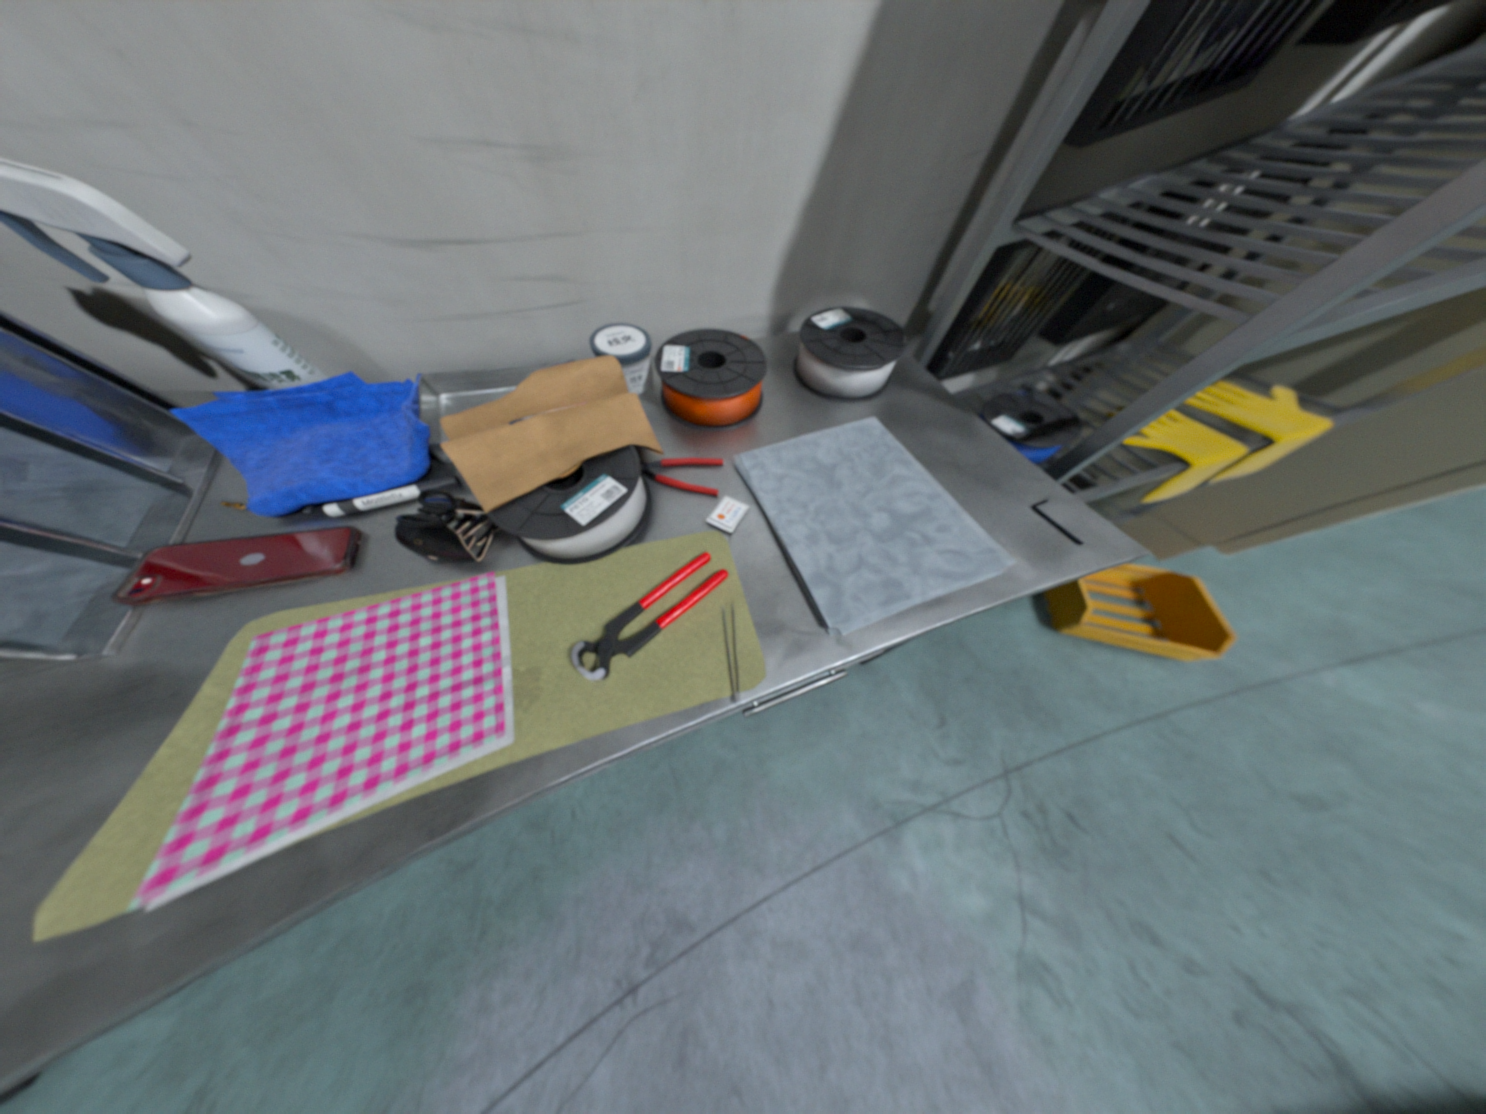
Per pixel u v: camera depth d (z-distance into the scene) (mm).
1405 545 1513
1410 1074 905
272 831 325
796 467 547
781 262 690
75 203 406
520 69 462
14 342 453
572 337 665
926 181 690
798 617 434
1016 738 1109
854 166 628
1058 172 785
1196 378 494
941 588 446
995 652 1241
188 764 351
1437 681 1276
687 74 499
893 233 732
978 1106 808
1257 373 1103
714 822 968
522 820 964
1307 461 1084
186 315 456
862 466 552
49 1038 293
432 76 452
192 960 301
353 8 425
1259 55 664
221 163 468
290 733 357
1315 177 666
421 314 584
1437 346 962
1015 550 497
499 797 335
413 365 631
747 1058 805
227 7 418
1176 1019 887
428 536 420
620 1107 782
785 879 921
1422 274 514
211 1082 821
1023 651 1248
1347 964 961
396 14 430
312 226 505
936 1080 813
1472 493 1631
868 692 1153
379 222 511
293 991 856
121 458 461
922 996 854
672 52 486
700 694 381
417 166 487
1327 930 981
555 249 568
